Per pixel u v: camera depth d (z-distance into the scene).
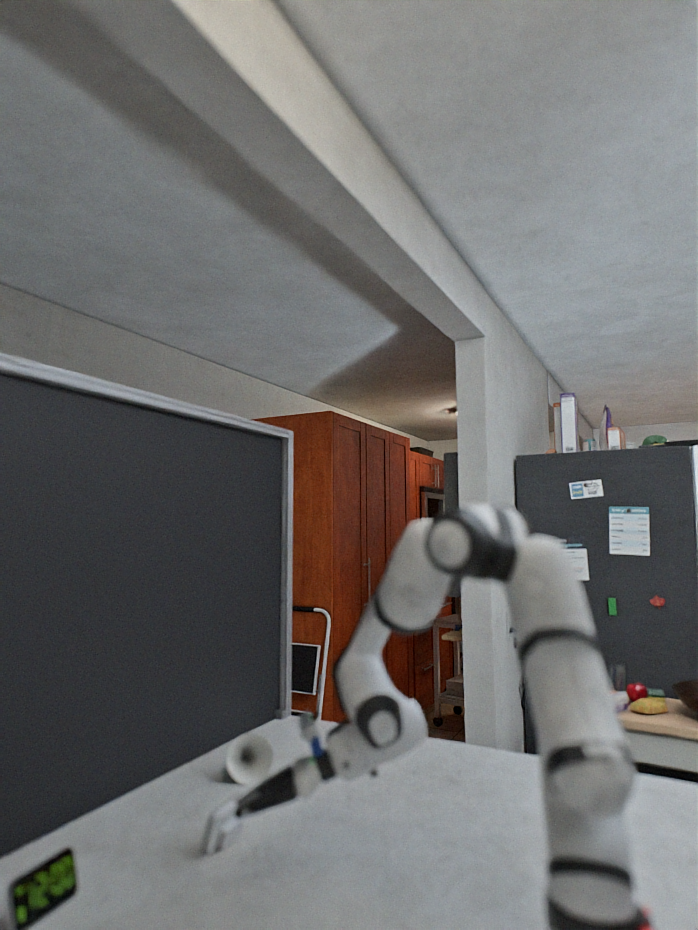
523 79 1.371
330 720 3.413
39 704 1.326
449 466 2.639
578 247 2.171
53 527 1.374
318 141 1.298
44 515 1.356
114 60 1.316
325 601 3.496
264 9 1.140
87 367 2.829
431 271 1.915
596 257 2.253
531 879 1.152
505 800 1.476
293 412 4.383
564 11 1.200
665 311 2.818
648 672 2.512
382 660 4.056
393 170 1.671
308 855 1.232
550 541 0.900
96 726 1.453
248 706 1.973
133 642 1.562
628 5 1.191
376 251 1.725
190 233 2.055
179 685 1.701
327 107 1.343
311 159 1.302
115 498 1.532
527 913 1.053
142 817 1.400
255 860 1.215
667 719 2.143
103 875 1.174
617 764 0.766
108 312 2.794
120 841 1.297
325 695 3.441
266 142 1.246
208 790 1.536
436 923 1.025
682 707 2.288
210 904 1.079
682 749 2.076
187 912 1.058
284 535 2.189
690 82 1.392
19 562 1.299
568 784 0.774
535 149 1.616
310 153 1.281
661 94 1.427
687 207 1.918
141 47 1.010
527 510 2.791
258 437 2.096
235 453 1.976
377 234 1.627
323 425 3.610
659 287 2.539
